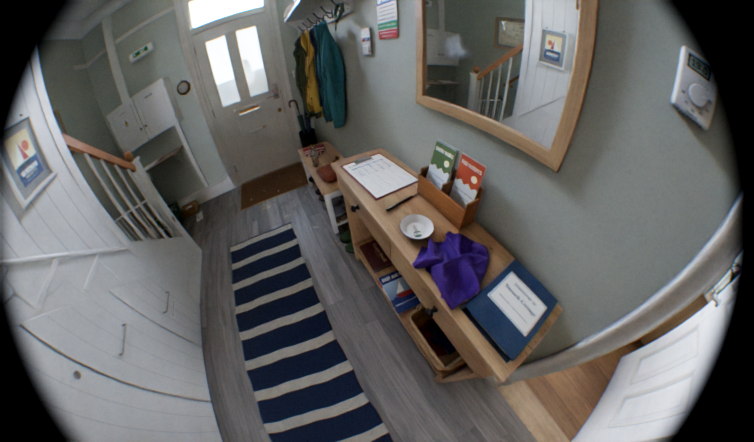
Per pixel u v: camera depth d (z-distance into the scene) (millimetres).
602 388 513
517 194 507
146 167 1557
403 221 681
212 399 789
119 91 890
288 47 1748
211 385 860
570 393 617
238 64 1610
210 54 1373
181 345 837
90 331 249
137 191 1602
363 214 890
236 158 2292
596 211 291
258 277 1502
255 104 2012
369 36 752
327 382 963
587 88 212
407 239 653
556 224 410
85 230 387
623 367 478
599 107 206
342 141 1761
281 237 1797
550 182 394
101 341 286
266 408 814
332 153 1885
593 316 319
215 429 614
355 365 1041
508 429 610
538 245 483
